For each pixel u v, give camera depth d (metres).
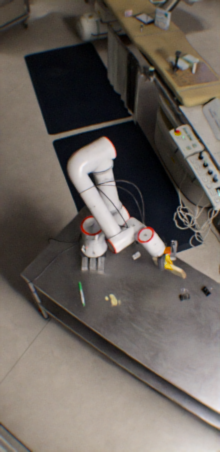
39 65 4.473
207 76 3.112
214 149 2.778
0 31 4.638
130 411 2.559
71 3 5.372
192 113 2.969
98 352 2.784
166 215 3.394
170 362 1.924
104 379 2.679
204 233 3.323
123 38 4.829
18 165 3.665
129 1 3.802
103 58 4.572
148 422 2.518
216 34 4.987
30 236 3.272
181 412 2.556
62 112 4.030
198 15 5.263
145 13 3.648
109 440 2.445
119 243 1.806
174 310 2.073
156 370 1.902
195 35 4.939
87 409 2.560
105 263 2.210
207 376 1.884
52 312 2.501
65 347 2.796
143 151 3.764
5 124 3.952
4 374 2.666
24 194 3.492
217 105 2.897
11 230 3.297
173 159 3.403
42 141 3.827
